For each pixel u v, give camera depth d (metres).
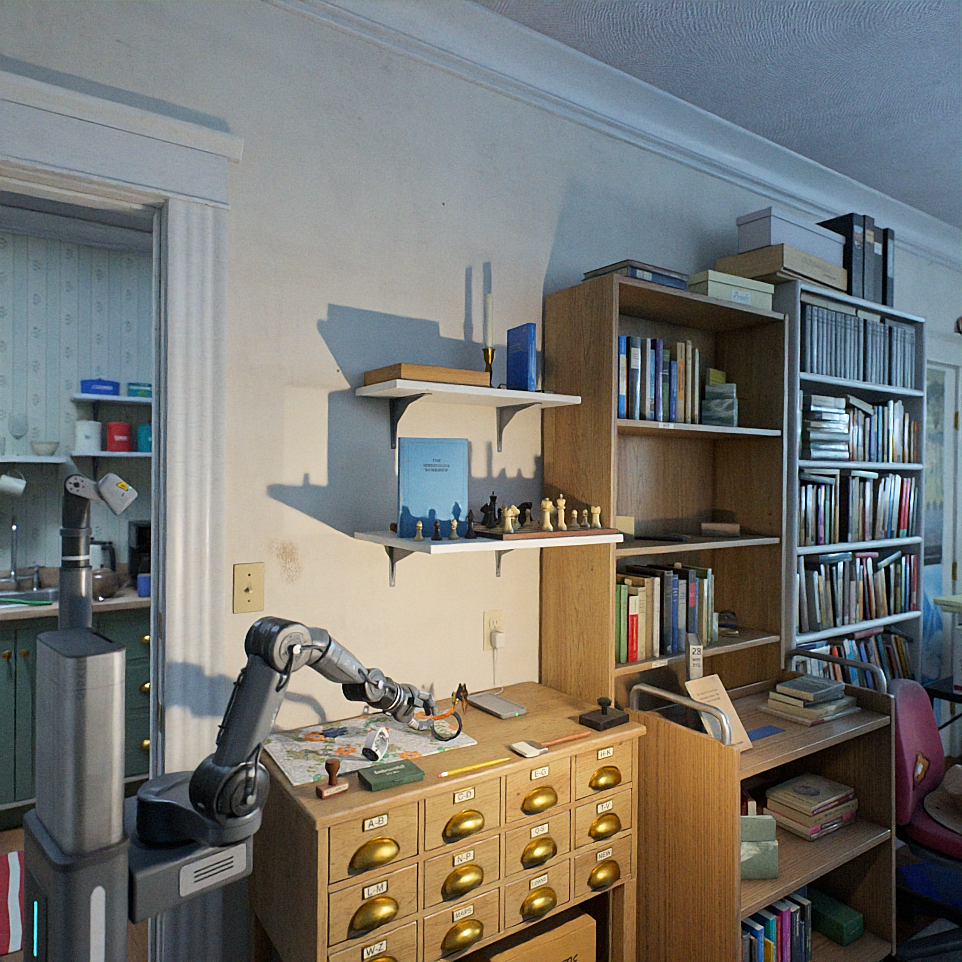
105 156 1.414
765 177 2.651
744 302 2.186
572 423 1.958
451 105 1.898
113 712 1.050
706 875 1.589
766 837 1.662
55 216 3.292
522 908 1.493
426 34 1.815
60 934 1.003
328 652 1.256
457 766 1.442
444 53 1.849
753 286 2.201
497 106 1.984
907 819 2.037
